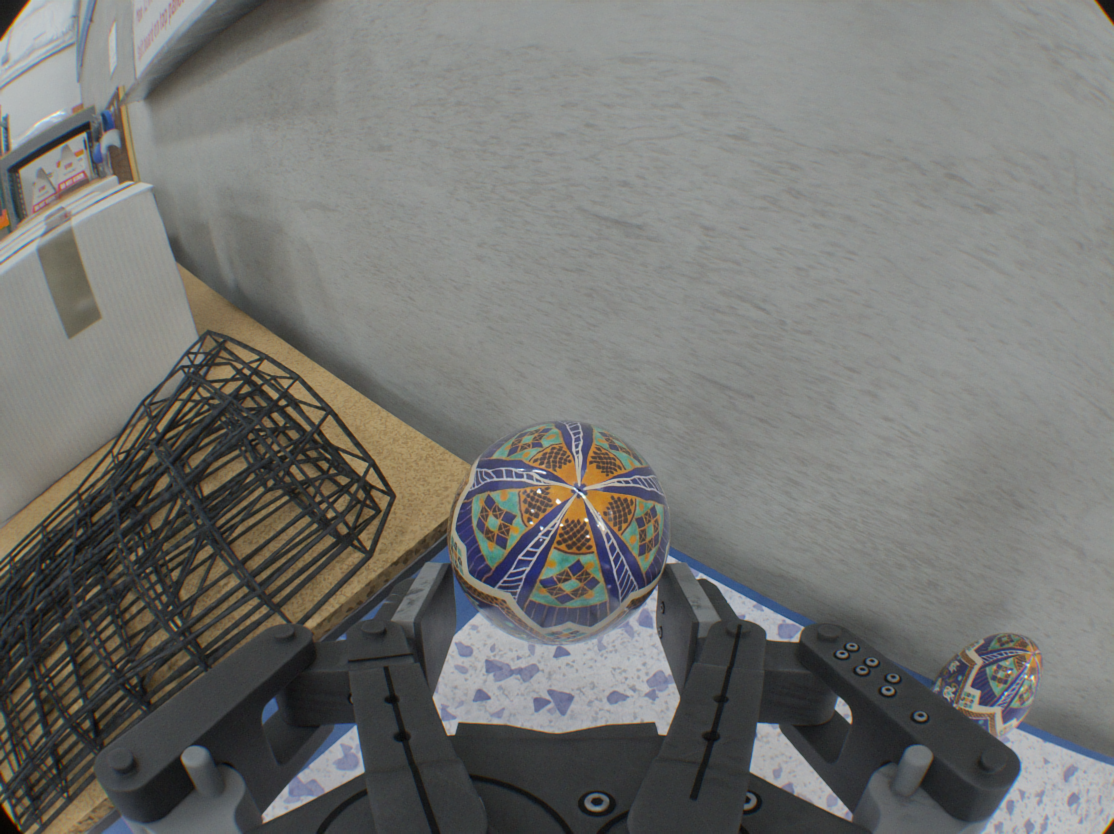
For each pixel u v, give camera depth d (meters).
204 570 0.330
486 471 0.113
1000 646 0.161
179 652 0.265
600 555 0.100
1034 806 0.139
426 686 0.071
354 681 0.070
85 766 0.164
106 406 0.428
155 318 0.450
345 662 0.090
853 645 0.083
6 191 1.118
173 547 0.244
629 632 0.280
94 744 0.176
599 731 0.070
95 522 0.344
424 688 0.070
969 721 0.054
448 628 0.129
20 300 0.293
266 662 0.078
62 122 1.242
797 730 0.086
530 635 0.117
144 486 0.300
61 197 1.494
